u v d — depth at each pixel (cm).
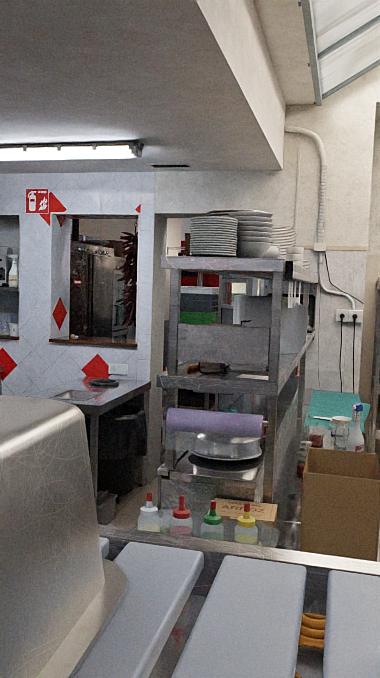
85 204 487.2
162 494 203.5
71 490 28.8
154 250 479.5
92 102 293.2
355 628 29.7
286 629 29.4
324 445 290.7
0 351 517.3
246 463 213.9
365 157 432.7
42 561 25.6
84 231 808.5
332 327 448.4
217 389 195.7
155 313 491.4
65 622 27.4
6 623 22.5
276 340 191.7
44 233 498.1
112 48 224.2
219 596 32.3
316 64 356.6
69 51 228.6
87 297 651.6
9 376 517.2
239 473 202.3
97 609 29.8
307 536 165.5
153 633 28.7
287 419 311.3
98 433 429.5
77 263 622.5
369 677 26.0
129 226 792.7
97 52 228.7
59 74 254.6
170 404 201.3
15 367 515.2
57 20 201.5
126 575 34.3
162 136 356.8
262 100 328.9
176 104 291.9
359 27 350.1
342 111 433.8
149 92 274.8
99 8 191.6
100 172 482.0
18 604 23.5
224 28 225.1
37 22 203.6
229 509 187.3
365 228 436.8
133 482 457.7
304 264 343.1
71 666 25.3
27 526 24.5
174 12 192.7
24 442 24.8
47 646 25.6
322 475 163.1
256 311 272.7
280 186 448.8
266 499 196.9
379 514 160.4
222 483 198.0
